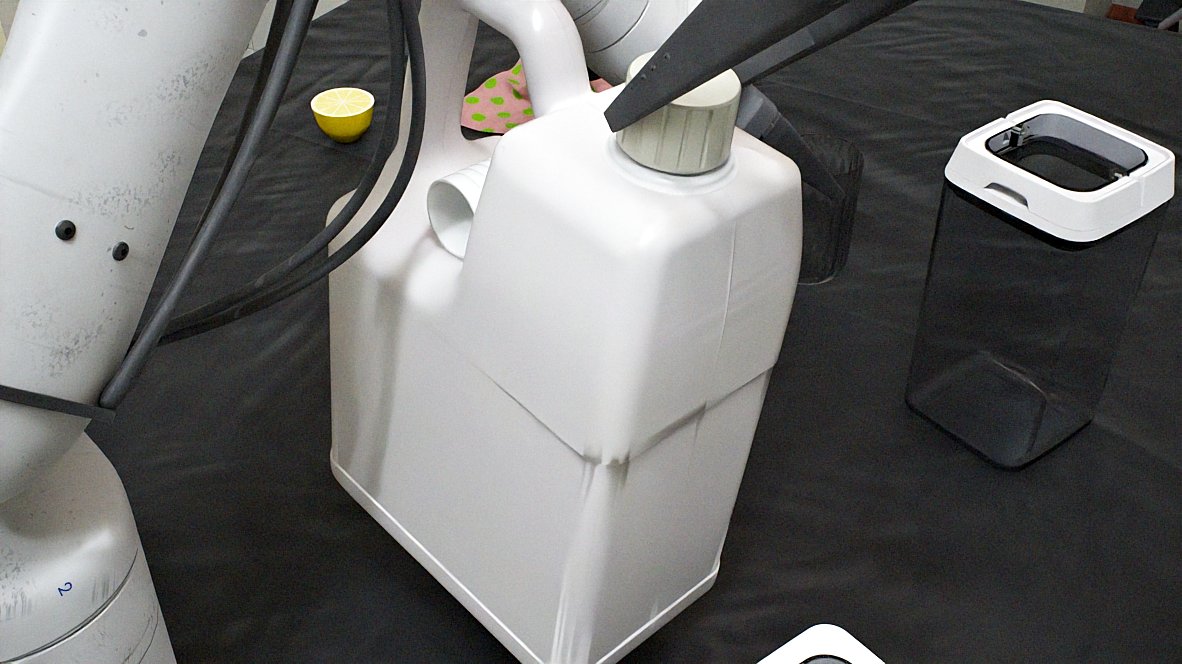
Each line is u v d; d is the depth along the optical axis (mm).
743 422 580
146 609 481
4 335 358
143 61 367
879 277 996
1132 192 713
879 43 1335
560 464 527
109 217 373
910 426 857
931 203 1084
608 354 476
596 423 496
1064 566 759
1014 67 1292
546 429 524
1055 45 1334
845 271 1002
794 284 538
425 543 648
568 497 533
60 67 352
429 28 548
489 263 508
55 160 356
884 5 425
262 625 720
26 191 352
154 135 378
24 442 376
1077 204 697
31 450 381
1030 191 715
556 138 492
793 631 719
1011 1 1424
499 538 590
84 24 354
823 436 849
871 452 837
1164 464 830
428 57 559
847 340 932
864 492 807
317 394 879
